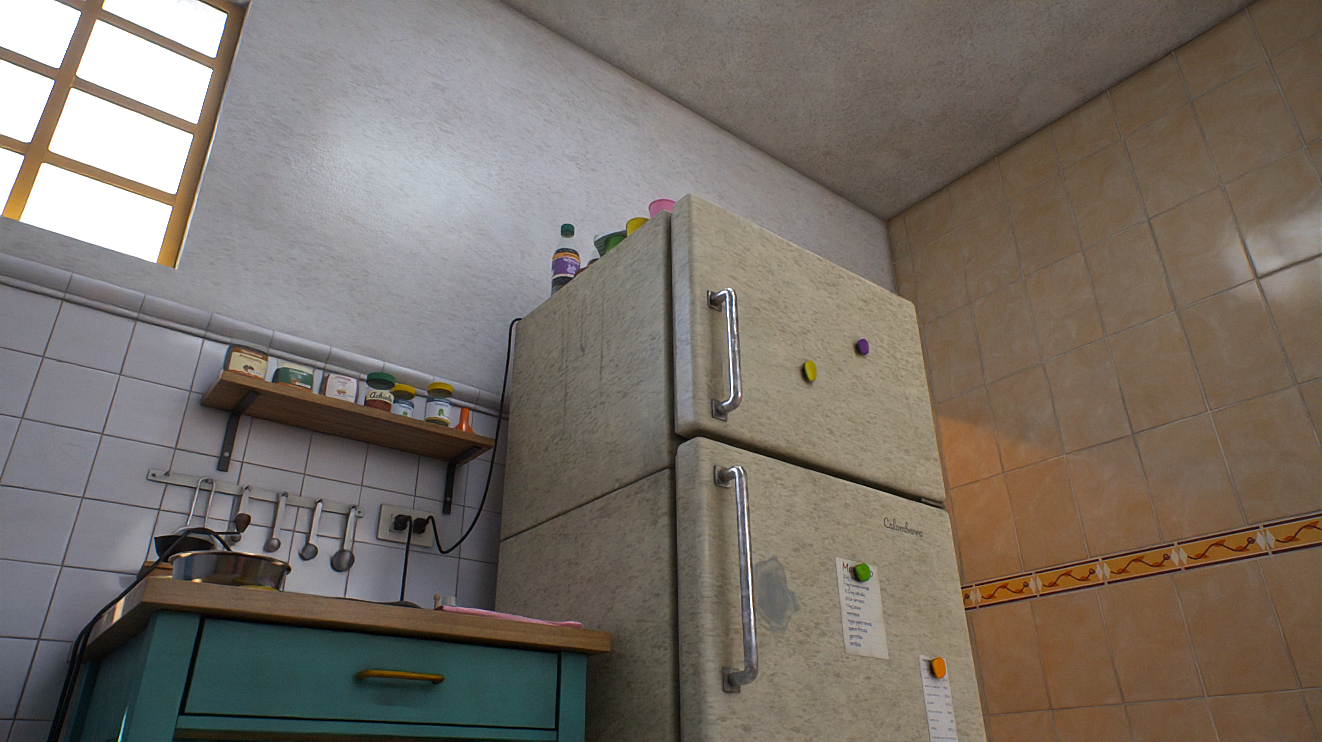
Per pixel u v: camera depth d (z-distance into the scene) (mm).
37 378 1435
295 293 1775
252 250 1751
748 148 3017
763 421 1426
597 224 2405
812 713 1261
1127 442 2462
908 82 2780
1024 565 2601
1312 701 1986
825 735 1262
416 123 2132
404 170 2058
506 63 2408
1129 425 2472
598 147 2524
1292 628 2051
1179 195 2540
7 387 1404
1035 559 2580
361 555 1659
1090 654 2386
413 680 1128
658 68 2715
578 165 2443
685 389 1376
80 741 1229
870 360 1691
